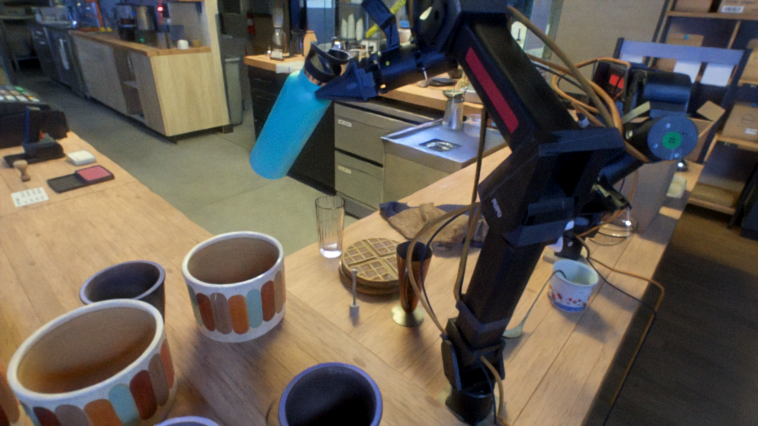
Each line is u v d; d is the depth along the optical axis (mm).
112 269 675
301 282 895
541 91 403
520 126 392
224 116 4463
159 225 990
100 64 4713
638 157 609
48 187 1151
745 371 1821
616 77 763
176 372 614
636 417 1596
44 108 1451
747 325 2088
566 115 388
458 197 1309
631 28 3281
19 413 509
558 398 657
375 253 945
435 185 1386
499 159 1637
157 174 3487
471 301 520
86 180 1165
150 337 581
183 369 620
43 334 511
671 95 598
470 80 462
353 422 533
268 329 675
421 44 552
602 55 3476
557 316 829
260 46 6882
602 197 613
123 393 464
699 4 2811
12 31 7430
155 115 4092
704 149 1658
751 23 2819
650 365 1831
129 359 604
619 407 1633
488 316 501
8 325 685
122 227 976
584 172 385
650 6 3155
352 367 511
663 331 2026
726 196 3081
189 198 3112
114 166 1301
